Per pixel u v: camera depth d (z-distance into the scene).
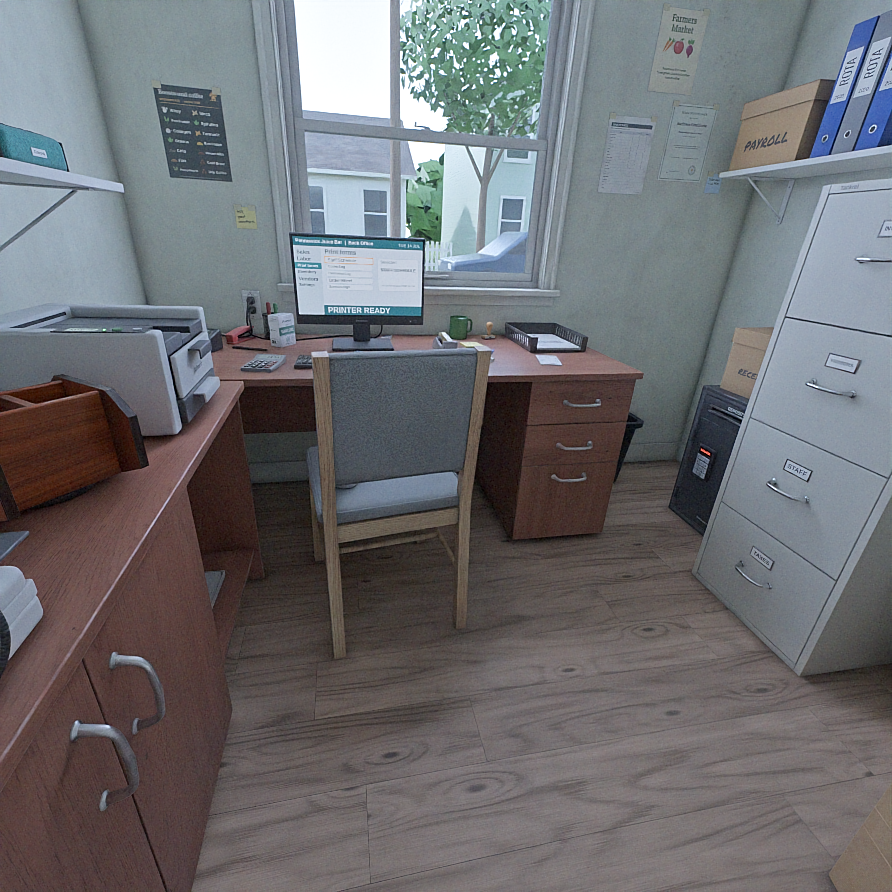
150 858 0.703
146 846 0.691
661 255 2.261
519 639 1.492
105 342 0.910
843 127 1.577
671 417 2.671
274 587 1.662
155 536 0.732
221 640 1.273
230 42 1.641
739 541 1.600
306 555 1.831
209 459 1.472
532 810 1.054
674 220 2.203
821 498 1.320
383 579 1.722
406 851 0.976
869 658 1.445
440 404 1.165
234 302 1.978
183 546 0.878
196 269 1.901
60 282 1.338
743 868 0.980
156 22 1.587
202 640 0.964
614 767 1.147
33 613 0.523
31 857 0.457
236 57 1.660
